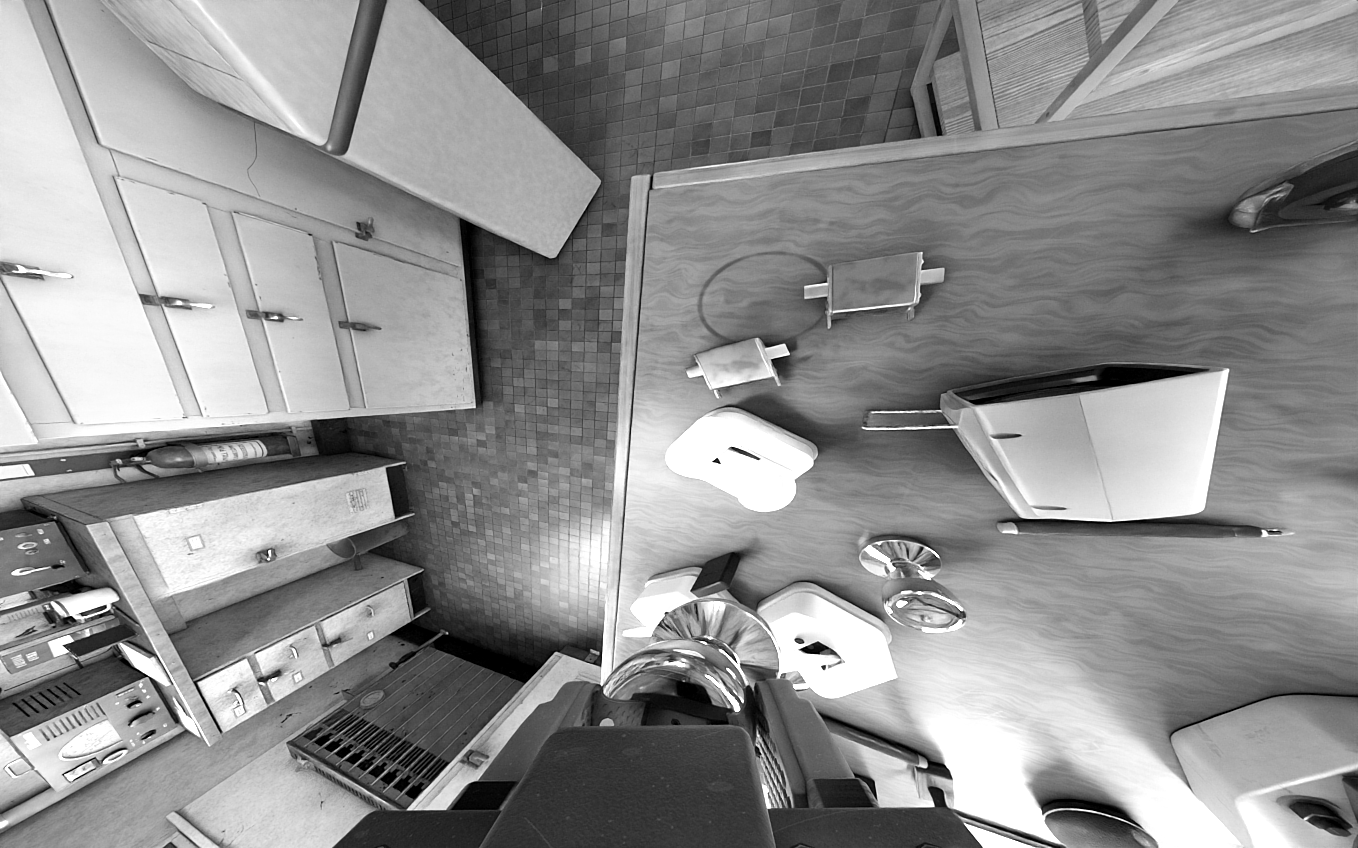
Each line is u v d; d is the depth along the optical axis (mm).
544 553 1669
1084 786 299
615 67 983
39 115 562
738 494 234
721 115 938
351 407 1050
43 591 1176
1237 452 209
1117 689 268
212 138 712
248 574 1684
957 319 232
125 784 1361
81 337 636
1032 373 228
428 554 1973
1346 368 186
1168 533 220
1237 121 175
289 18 502
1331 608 216
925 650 308
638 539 373
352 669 1920
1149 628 250
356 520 1629
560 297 1246
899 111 827
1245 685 242
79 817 1259
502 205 925
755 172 243
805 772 69
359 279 989
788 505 308
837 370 264
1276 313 188
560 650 1853
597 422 1353
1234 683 243
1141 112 183
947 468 260
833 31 822
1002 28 576
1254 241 183
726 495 324
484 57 1085
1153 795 283
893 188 222
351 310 988
